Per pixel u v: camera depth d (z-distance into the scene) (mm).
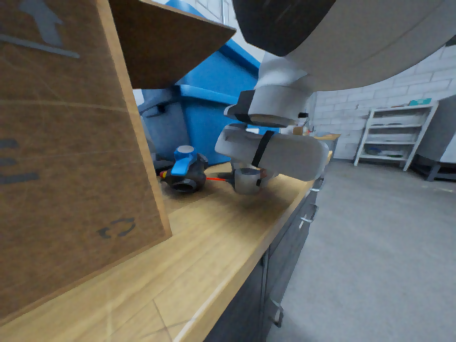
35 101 66
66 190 80
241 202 203
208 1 775
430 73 2123
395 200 1441
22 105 64
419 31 87
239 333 208
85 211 88
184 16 104
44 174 73
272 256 263
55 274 86
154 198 117
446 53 1992
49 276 84
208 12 789
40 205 75
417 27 85
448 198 1453
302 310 581
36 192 73
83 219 88
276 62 164
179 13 101
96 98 79
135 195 106
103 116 83
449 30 91
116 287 94
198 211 183
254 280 208
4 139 63
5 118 62
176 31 120
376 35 87
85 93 76
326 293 639
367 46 93
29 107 65
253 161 214
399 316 555
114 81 82
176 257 116
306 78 153
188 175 211
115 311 81
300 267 764
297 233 471
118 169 94
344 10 74
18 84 62
